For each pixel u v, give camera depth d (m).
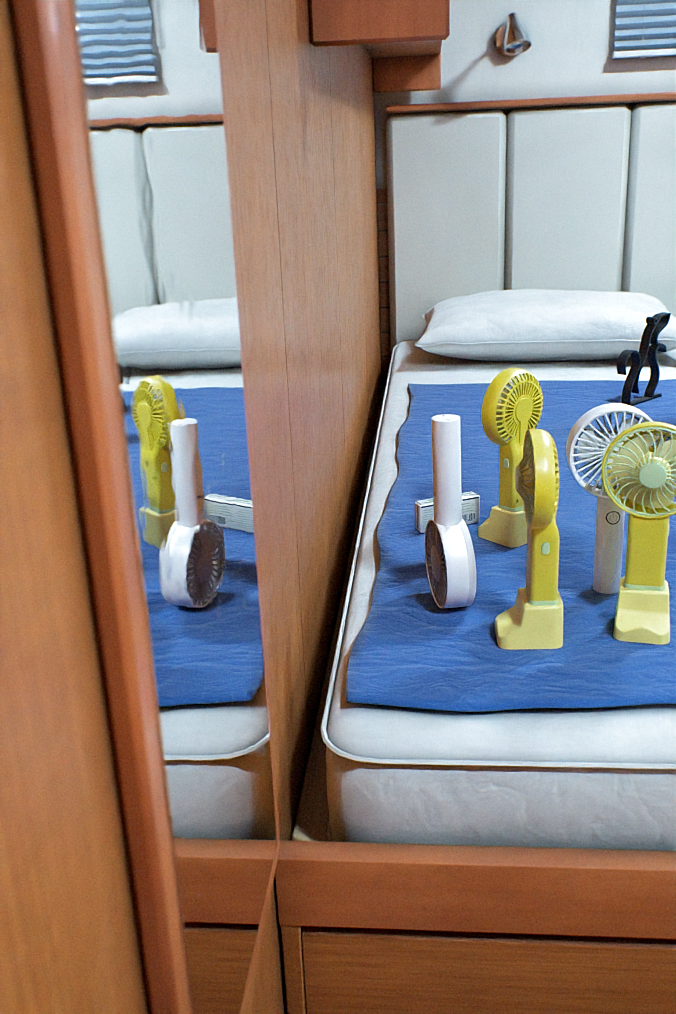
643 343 1.898
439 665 0.999
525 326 2.244
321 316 1.321
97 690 0.439
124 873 0.475
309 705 1.168
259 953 0.831
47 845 0.381
